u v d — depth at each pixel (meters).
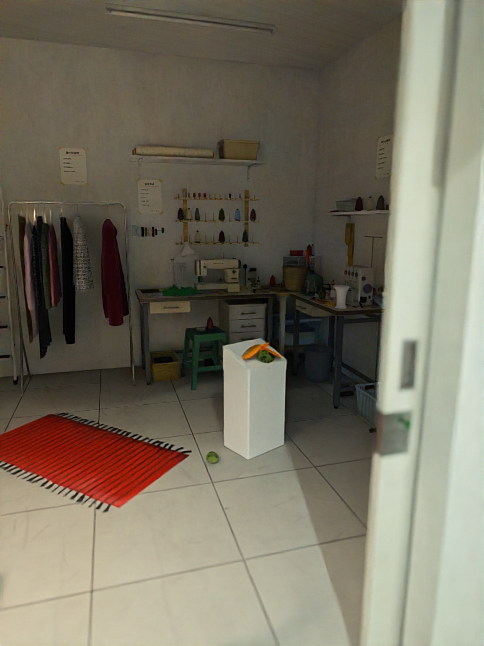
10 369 4.133
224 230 4.422
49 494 2.345
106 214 4.095
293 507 2.246
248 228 4.472
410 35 1.033
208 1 3.021
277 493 2.362
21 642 1.518
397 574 1.353
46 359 4.203
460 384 1.104
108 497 2.315
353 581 1.783
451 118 1.083
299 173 4.516
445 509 1.178
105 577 1.798
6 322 4.044
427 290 1.180
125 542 1.995
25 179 3.860
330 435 3.011
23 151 3.814
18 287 4.014
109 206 4.088
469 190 1.041
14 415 3.304
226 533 2.056
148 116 4.028
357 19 3.278
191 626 1.581
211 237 4.401
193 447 2.843
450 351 1.129
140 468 2.589
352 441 2.929
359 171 3.795
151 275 4.315
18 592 1.723
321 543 1.995
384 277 3.533
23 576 1.801
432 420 1.207
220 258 4.467
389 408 1.222
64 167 3.924
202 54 3.970
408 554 1.349
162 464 2.634
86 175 3.984
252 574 1.816
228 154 4.066
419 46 1.040
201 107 4.136
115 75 3.891
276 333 4.601
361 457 2.729
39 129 3.815
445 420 1.159
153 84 3.987
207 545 1.979
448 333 1.132
